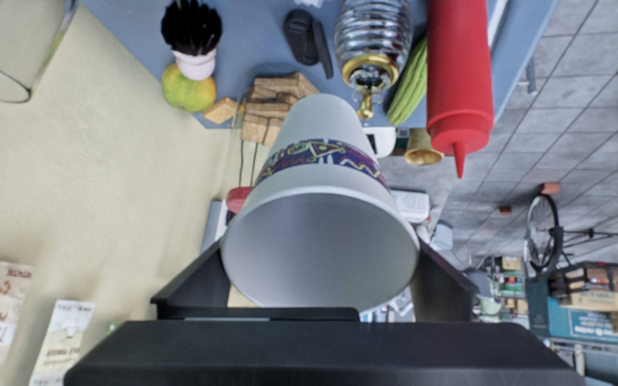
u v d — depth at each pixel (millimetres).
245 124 496
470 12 311
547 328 3170
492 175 3093
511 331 78
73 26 469
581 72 1799
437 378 66
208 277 127
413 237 131
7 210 398
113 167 543
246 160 1011
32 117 421
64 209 466
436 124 295
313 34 409
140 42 488
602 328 3031
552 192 3122
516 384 65
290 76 507
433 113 296
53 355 425
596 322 3055
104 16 449
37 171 429
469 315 99
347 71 338
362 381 66
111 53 532
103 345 74
